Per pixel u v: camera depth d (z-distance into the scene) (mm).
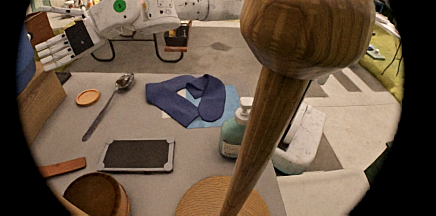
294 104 74
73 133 392
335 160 1256
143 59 2428
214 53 2658
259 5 50
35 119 371
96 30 357
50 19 4090
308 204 684
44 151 339
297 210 667
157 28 402
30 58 350
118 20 353
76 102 480
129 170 324
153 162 341
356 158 1255
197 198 282
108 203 227
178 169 343
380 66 2532
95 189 241
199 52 2666
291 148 946
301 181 771
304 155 908
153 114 461
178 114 454
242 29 61
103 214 212
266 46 52
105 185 248
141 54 2546
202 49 2755
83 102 474
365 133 1464
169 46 1788
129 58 2438
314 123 1099
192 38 3101
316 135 1019
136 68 2232
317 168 1208
